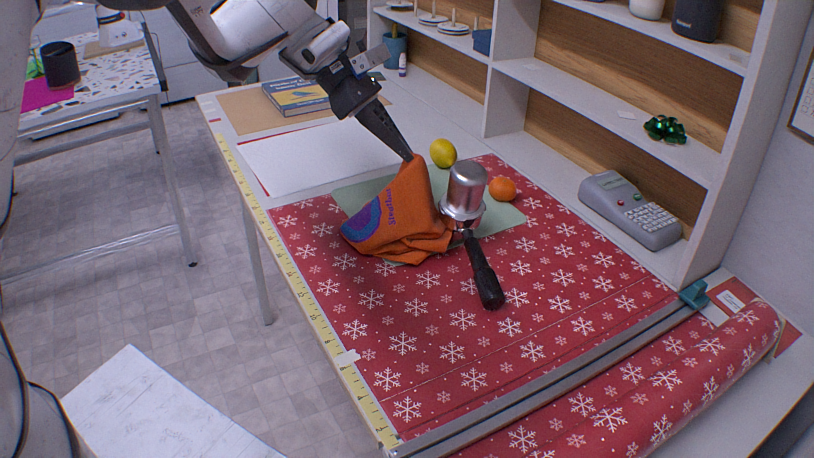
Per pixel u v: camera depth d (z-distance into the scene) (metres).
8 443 0.257
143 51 2.019
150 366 0.702
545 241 0.870
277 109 1.288
